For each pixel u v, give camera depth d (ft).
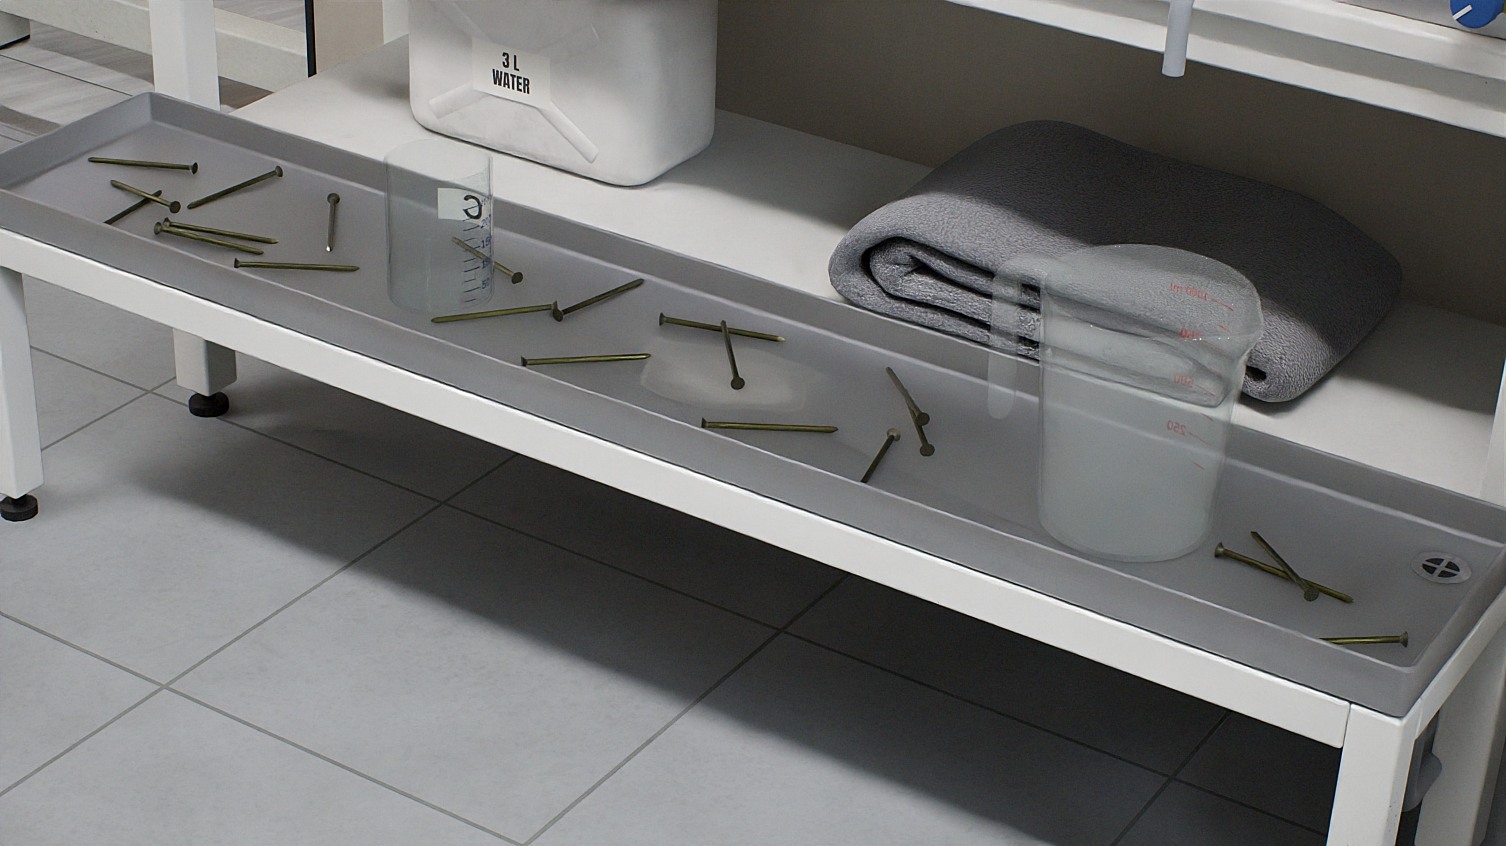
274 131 6.415
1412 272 6.174
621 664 6.094
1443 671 4.734
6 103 8.846
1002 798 5.699
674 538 6.580
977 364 5.558
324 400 7.135
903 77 6.726
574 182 6.433
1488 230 6.031
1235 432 5.282
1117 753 5.854
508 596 6.327
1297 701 4.683
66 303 7.584
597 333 5.709
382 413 7.083
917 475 5.225
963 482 5.207
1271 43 4.953
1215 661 4.745
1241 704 4.750
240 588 6.319
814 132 6.942
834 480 5.060
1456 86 4.789
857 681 6.065
